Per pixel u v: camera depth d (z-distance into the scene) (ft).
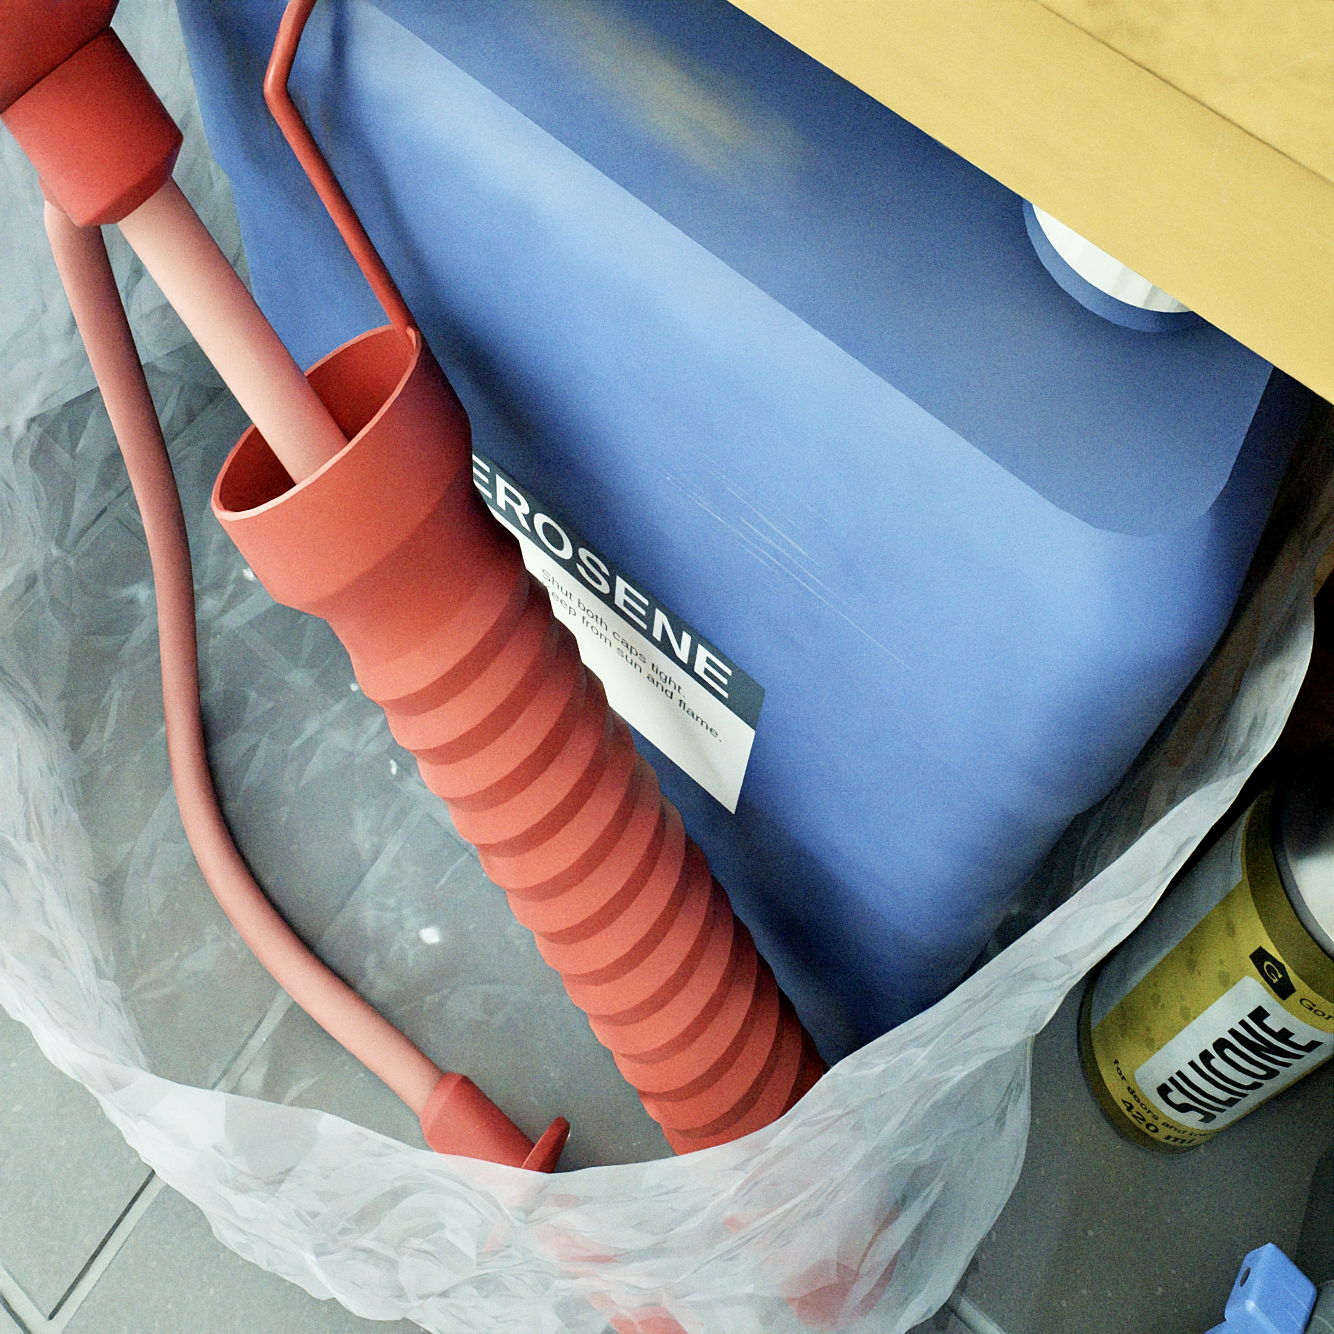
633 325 1.110
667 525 1.257
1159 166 0.657
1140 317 1.082
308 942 1.839
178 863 1.873
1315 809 1.364
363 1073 1.763
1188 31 0.508
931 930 1.418
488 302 1.236
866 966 1.557
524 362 1.256
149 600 2.067
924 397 1.024
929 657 1.107
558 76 1.157
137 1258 1.635
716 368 1.078
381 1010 1.805
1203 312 0.688
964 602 1.036
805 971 1.653
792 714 1.332
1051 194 0.707
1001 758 1.123
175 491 1.731
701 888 1.429
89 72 1.132
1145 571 0.976
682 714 1.488
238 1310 1.619
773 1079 1.481
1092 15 0.530
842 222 1.107
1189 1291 1.742
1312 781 1.389
